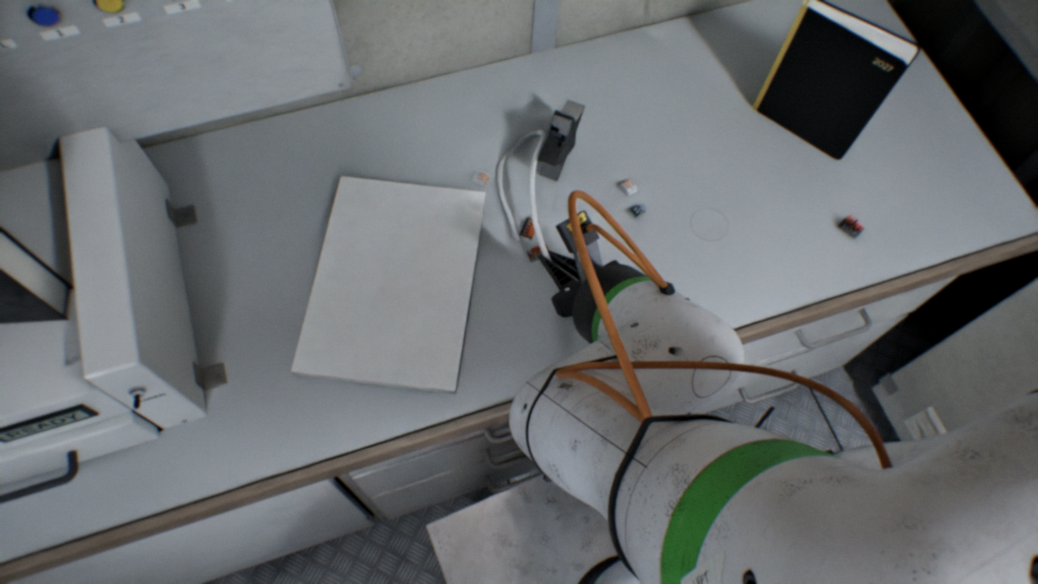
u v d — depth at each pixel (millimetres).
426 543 1586
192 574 1350
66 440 830
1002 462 288
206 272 1013
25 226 848
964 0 1470
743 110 1155
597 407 571
